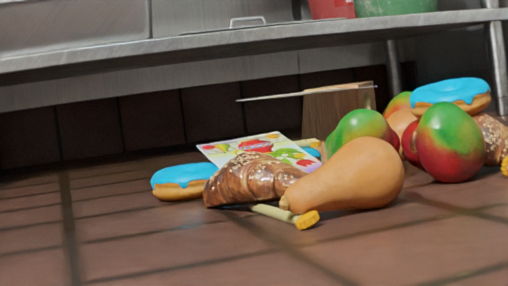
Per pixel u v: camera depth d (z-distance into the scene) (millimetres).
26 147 1755
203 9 1871
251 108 1908
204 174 850
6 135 1740
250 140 958
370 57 2003
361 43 1944
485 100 793
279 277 472
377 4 1442
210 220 712
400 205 665
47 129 1768
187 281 489
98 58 1225
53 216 856
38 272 561
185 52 1359
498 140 771
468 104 779
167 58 1492
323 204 628
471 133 717
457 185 729
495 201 620
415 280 423
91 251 624
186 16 1860
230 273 497
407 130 850
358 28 1351
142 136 1834
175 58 1537
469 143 714
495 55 1454
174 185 846
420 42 1915
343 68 1980
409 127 851
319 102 1046
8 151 1743
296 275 471
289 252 537
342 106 1036
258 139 960
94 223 773
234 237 617
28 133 1755
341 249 527
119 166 1420
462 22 1414
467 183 732
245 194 707
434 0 1460
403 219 601
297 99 1941
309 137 1056
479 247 475
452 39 1763
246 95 1903
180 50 1275
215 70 1887
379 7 1441
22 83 1682
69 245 661
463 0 1684
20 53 1209
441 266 444
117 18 1250
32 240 708
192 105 1866
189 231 668
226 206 783
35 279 537
